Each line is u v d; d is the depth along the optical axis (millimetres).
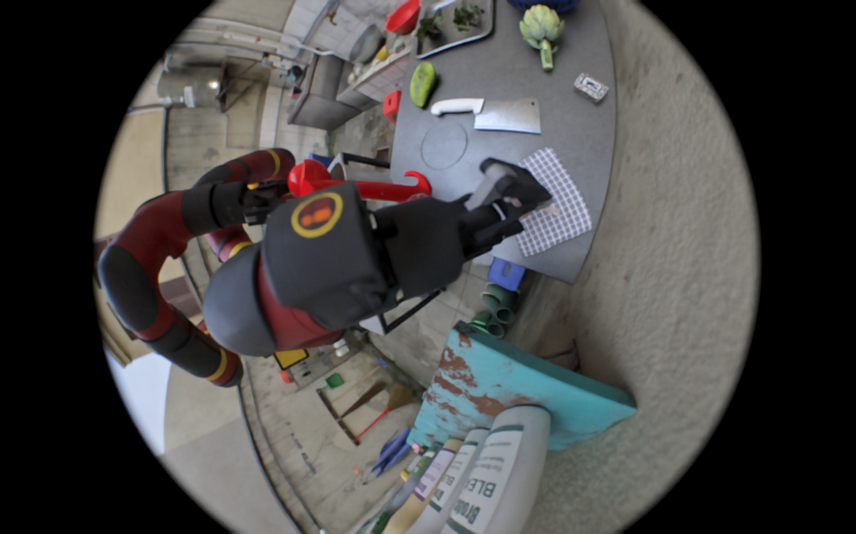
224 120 706
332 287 57
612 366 91
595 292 191
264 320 61
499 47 178
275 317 65
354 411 1590
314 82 878
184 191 72
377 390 1944
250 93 780
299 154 1827
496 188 78
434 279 100
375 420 1502
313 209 55
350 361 2351
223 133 782
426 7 181
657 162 62
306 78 808
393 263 86
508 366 104
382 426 1483
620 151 143
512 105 226
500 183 74
